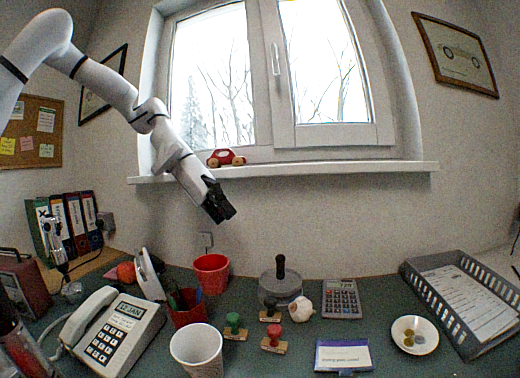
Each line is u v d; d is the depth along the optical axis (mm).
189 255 593
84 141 713
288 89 521
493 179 264
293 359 226
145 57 569
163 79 654
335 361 193
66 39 142
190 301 346
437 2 207
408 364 135
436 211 363
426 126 346
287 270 466
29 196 485
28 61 98
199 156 649
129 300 315
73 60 197
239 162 497
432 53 278
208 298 425
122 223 676
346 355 199
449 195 343
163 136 366
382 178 407
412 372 116
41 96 482
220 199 364
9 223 358
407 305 270
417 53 310
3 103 87
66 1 363
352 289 375
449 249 351
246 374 202
